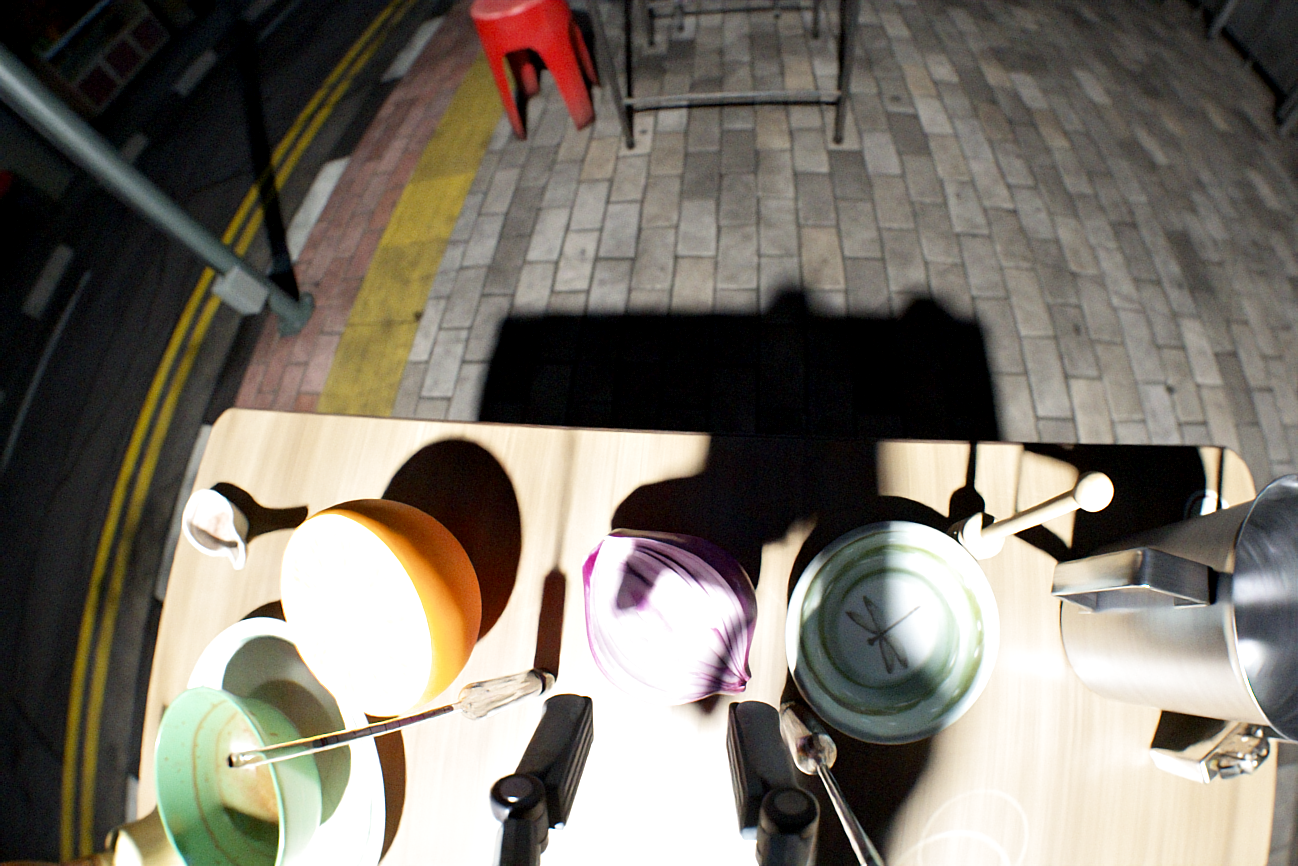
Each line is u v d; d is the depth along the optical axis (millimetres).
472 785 207
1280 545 113
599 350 1176
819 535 229
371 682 181
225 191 1993
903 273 1112
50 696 1066
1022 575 200
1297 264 873
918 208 1177
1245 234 949
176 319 1652
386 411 1229
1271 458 732
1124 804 143
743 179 1313
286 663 236
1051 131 1216
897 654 193
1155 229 1022
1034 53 1379
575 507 256
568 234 1343
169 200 938
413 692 175
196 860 153
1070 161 1159
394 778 213
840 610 205
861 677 192
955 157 1228
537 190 1443
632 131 1479
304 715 229
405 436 293
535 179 1468
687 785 194
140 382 1558
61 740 988
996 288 1052
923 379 1002
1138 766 148
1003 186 1163
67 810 877
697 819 187
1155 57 1302
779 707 201
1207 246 968
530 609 239
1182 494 191
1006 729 175
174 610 276
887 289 1105
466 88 1810
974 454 228
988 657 172
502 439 280
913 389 998
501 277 1327
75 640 1140
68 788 912
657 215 1312
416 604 173
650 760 201
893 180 1228
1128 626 139
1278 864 382
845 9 1624
